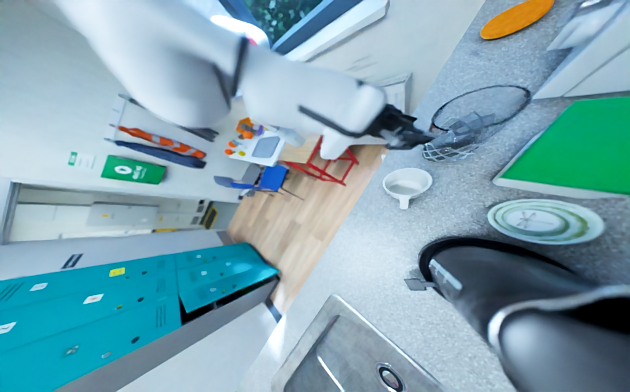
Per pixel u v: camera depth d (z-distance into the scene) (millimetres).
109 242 1621
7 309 713
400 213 329
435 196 297
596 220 178
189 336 968
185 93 105
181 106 111
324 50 608
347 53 590
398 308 291
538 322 93
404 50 517
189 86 103
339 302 364
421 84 623
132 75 91
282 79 109
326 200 1488
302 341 399
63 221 2216
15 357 589
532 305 100
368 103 100
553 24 253
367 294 331
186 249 1904
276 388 416
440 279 197
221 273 1345
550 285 110
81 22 72
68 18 920
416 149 340
